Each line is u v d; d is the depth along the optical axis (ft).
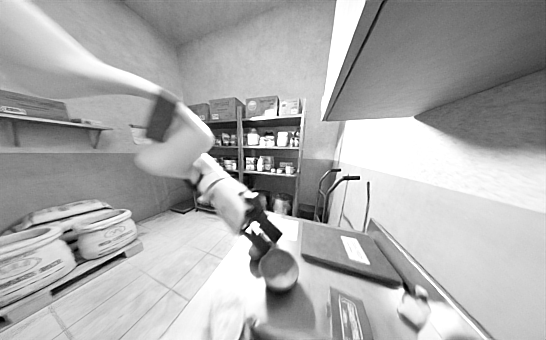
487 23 0.400
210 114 5.671
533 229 0.582
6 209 3.467
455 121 0.952
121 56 5.159
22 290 2.633
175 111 0.632
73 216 3.891
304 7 4.667
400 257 1.198
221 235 5.477
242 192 0.766
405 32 0.437
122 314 2.778
